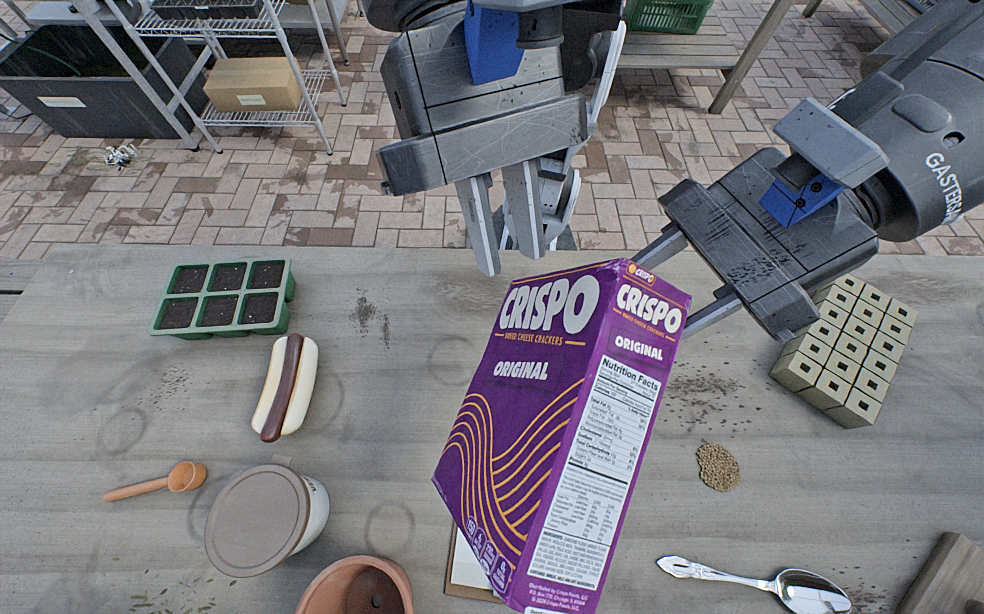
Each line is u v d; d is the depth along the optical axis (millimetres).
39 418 497
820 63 2421
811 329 526
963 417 505
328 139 2037
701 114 2162
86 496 453
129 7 2233
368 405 508
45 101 1825
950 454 483
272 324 504
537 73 174
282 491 375
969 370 537
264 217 1769
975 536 439
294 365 495
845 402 479
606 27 600
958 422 502
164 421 496
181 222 1752
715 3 2801
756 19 2686
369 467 471
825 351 510
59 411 502
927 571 415
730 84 2000
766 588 404
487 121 171
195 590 410
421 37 153
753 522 445
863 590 414
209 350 545
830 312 545
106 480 462
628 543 434
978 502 456
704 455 478
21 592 409
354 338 555
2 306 633
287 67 1806
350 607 399
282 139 2034
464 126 169
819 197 180
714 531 440
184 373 528
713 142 2046
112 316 570
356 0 2579
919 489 463
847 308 542
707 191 229
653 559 427
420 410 505
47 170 1910
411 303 584
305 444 484
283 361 501
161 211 1786
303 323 567
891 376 494
